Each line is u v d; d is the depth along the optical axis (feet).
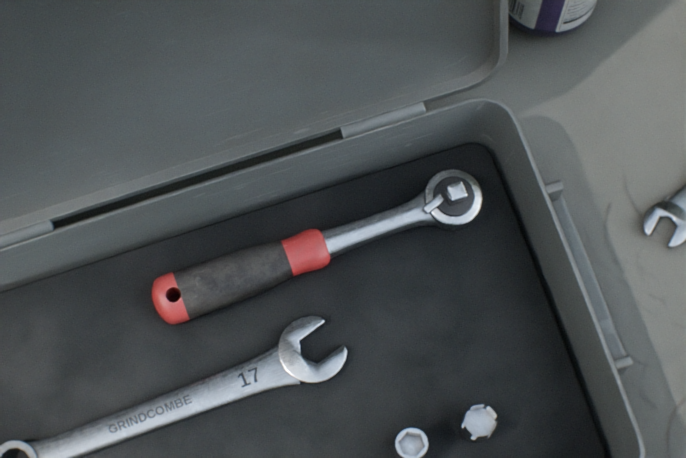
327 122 2.494
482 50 2.480
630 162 2.715
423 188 2.600
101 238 2.530
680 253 2.656
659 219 2.678
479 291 2.537
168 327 2.523
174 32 2.189
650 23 2.809
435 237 2.570
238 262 2.483
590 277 2.492
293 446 2.453
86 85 2.227
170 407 2.452
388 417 2.468
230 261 2.483
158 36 2.185
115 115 2.317
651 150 2.723
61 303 2.539
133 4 2.103
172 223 2.572
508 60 2.785
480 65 2.508
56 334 2.521
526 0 2.636
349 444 2.453
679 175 2.706
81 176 2.428
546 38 2.800
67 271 2.558
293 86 2.408
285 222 2.582
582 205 2.689
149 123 2.365
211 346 2.511
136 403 2.480
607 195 2.695
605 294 2.633
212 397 2.459
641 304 2.626
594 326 2.393
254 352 2.507
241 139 2.476
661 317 2.618
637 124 2.740
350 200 2.594
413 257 2.559
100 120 2.315
